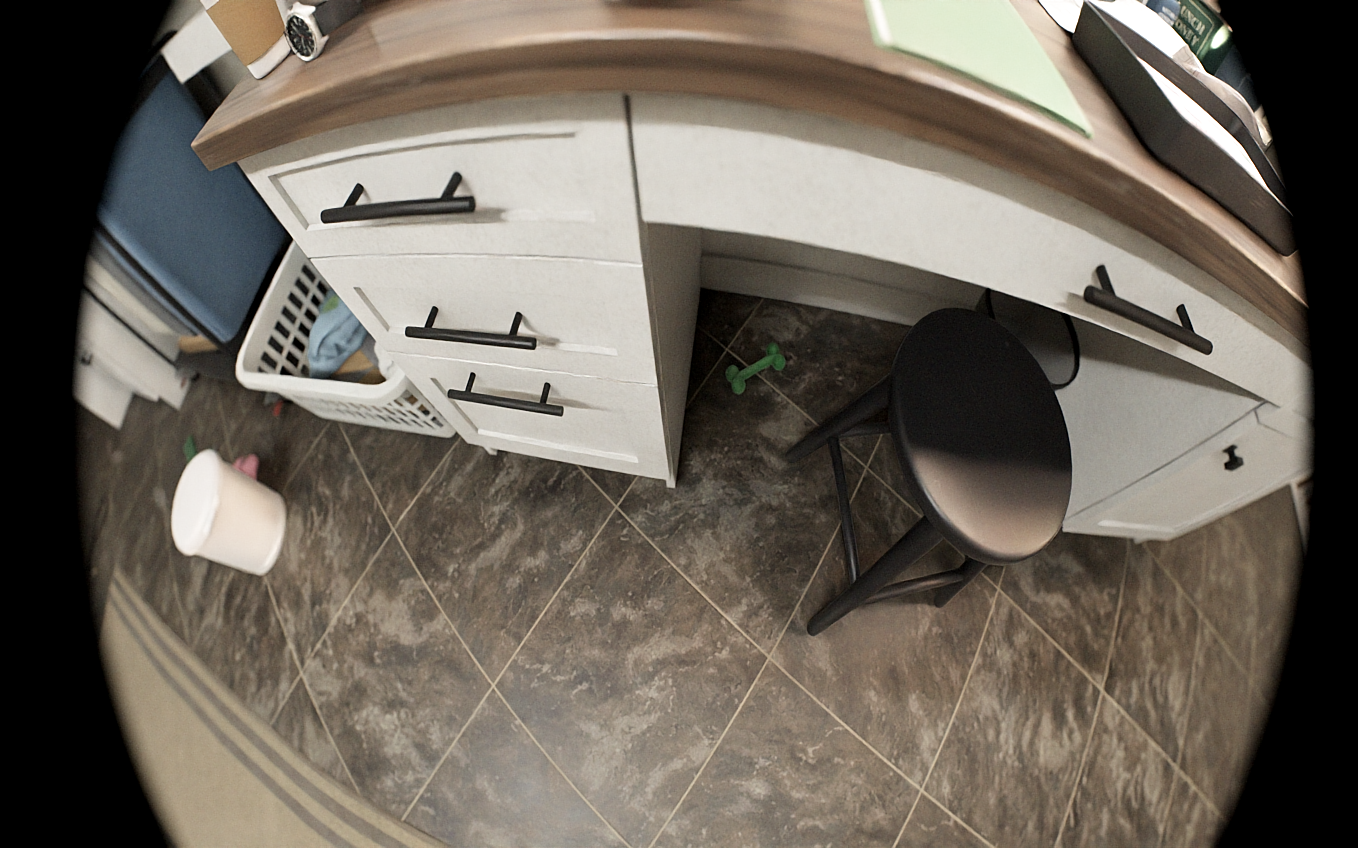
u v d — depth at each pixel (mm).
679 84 200
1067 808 604
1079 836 576
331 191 312
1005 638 756
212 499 608
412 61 189
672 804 671
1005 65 180
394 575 810
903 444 440
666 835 650
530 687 743
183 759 571
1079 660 720
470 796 658
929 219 266
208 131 208
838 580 818
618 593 813
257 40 201
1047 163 180
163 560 769
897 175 246
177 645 682
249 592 767
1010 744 674
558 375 534
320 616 764
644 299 394
